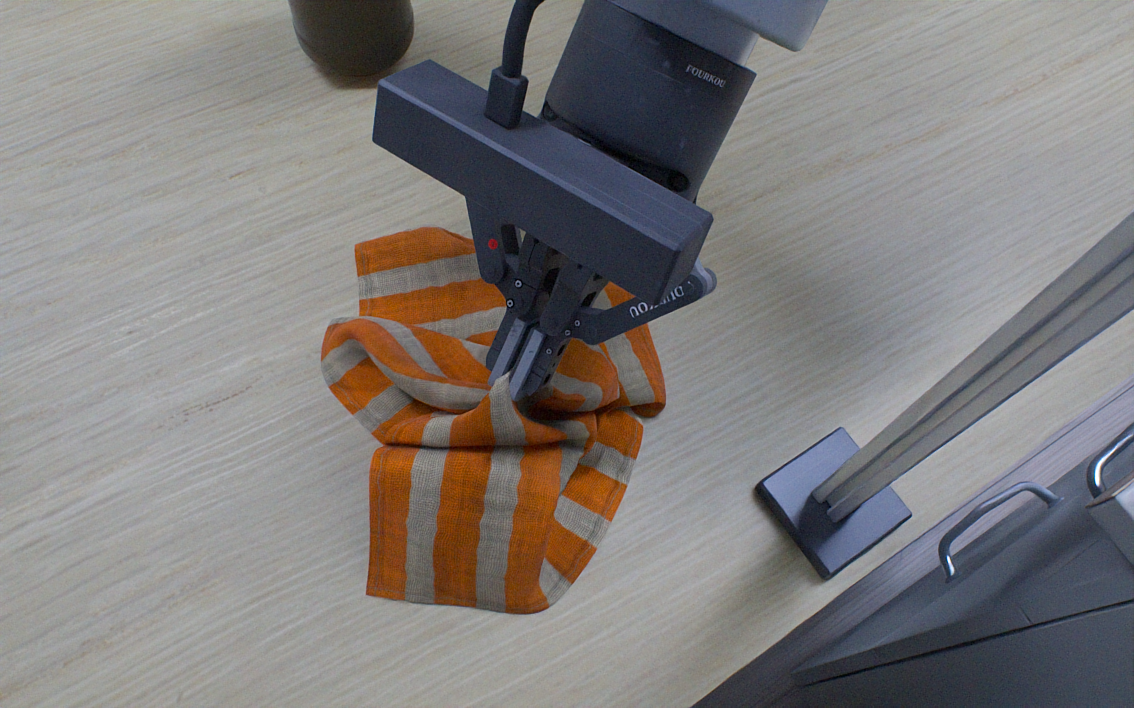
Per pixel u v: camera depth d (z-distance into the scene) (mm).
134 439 475
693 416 504
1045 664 641
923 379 524
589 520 475
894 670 863
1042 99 615
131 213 528
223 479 470
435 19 603
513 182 306
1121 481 520
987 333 539
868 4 638
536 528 424
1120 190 589
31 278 507
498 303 500
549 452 449
